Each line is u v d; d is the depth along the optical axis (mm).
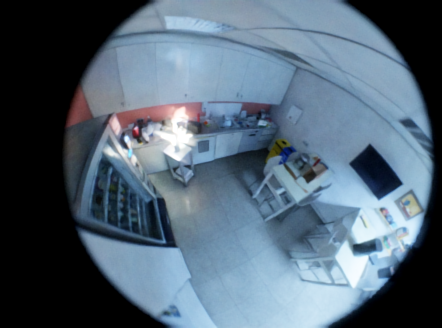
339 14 118
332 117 1922
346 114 1673
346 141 1795
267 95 2504
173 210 1852
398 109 398
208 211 2059
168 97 1521
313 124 2319
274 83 2314
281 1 165
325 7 120
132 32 516
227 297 1119
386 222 1136
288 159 2427
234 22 462
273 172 1736
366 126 1419
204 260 1460
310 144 2501
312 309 1023
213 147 2549
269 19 322
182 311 475
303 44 515
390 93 328
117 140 654
